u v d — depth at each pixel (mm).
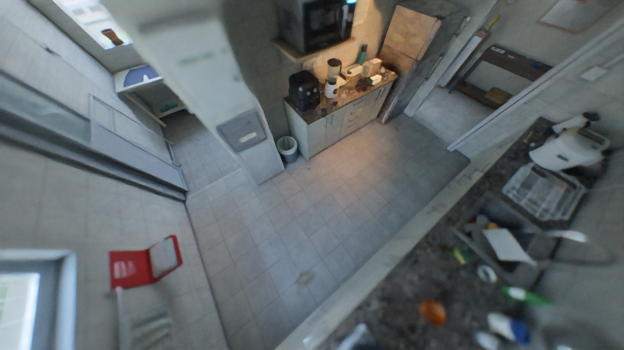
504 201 1190
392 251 1367
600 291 745
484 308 884
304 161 2401
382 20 1827
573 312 747
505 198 1202
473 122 2802
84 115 1344
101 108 1705
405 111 2878
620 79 1236
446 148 2501
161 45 640
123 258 1070
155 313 983
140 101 2615
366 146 2541
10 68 1119
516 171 1318
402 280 948
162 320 1003
